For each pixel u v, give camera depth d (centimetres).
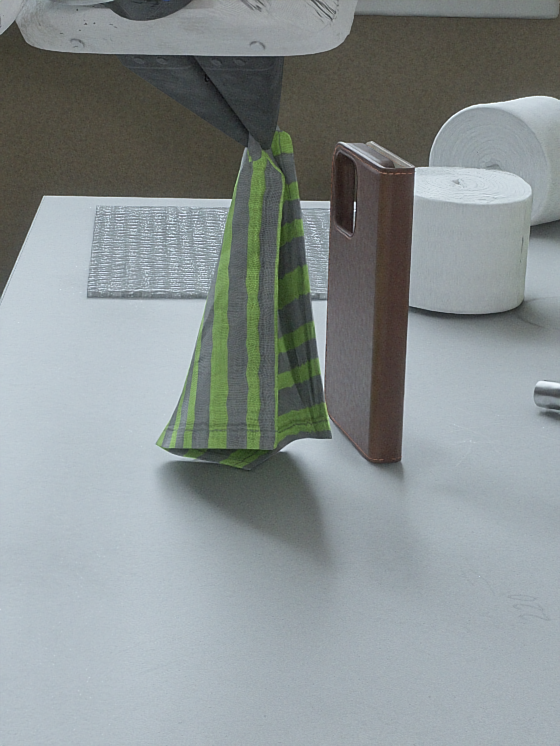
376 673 75.5
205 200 161.2
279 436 100.7
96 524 89.9
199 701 72.8
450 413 107.5
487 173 134.1
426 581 84.4
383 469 98.3
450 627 79.8
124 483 95.3
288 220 89.9
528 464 99.6
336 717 71.8
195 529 89.6
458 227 125.0
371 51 185.8
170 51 79.8
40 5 80.8
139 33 79.1
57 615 79.9
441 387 112.2
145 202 159.8
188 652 76.9
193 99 84.9
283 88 186.6
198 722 71.1
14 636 77.9
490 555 87.5
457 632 79.4
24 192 188.6
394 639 78.6
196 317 125.5
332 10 76.6
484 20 185.3
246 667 75.7
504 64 186.6
